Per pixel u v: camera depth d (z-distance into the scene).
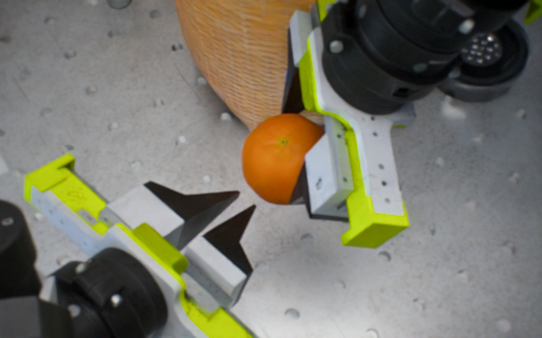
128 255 0.352
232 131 0.672
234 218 0.412
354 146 0.351
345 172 0.344
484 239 0.619
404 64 0.318
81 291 0.329
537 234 0.620
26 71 0.708
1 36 0.727
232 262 0.380
